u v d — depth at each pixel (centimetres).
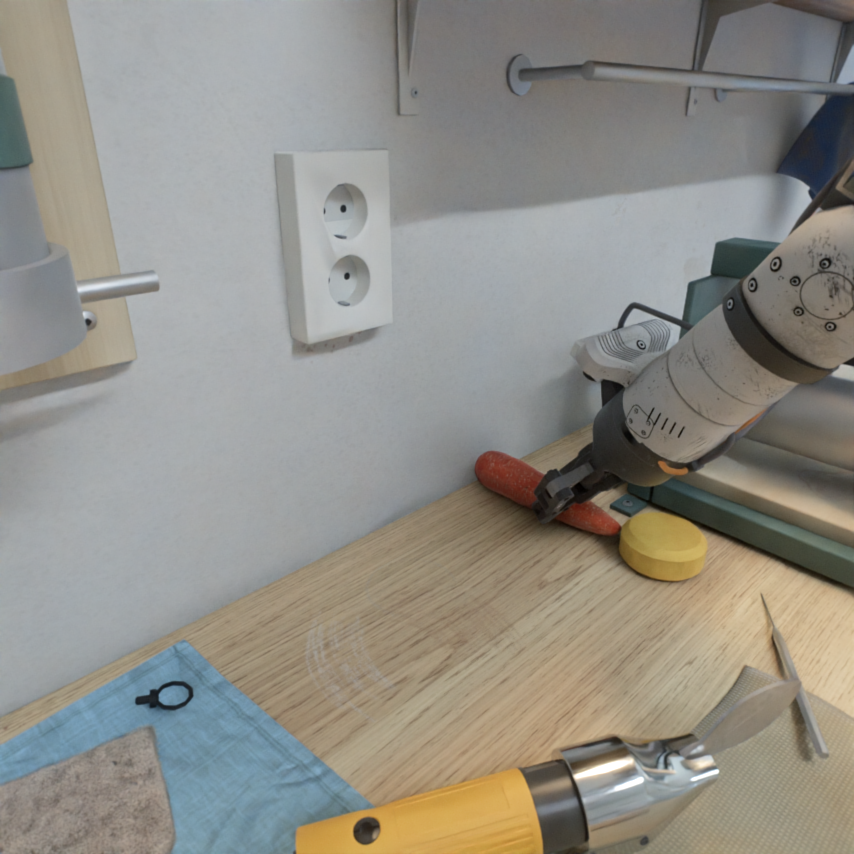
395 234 53.9
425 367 61.2
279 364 50.1
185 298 43.5
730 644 47.7
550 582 54.1
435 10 49.9
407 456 63.3
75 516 42.9
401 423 61.3
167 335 43.4
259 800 36.7
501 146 59.1
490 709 42.5
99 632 46.7
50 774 37.3
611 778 32.0
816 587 53.5
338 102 46.7
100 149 37.4
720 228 94.0
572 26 60.6
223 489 50.1
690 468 47.4
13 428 38.8
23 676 43.9
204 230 42.9
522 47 57.1
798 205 111.4
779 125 96.8
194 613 51.8
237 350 47.3
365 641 48.0
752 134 91.8
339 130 47.4
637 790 31.8
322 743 40.2
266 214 45.6
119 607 47.2
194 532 49.5
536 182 63.8
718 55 79.4
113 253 37.9
